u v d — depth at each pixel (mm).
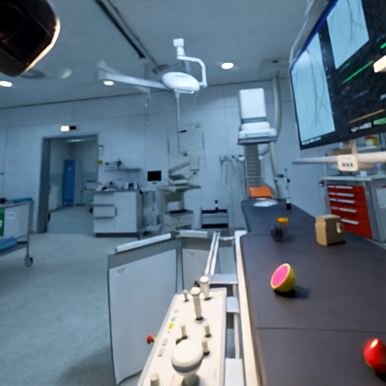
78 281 2795
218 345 597
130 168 5165
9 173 5600
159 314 1593
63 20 2697
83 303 2316
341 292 682
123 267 1516
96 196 4759
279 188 3017
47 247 4180
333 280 751
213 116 5084
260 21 2939
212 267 1089
